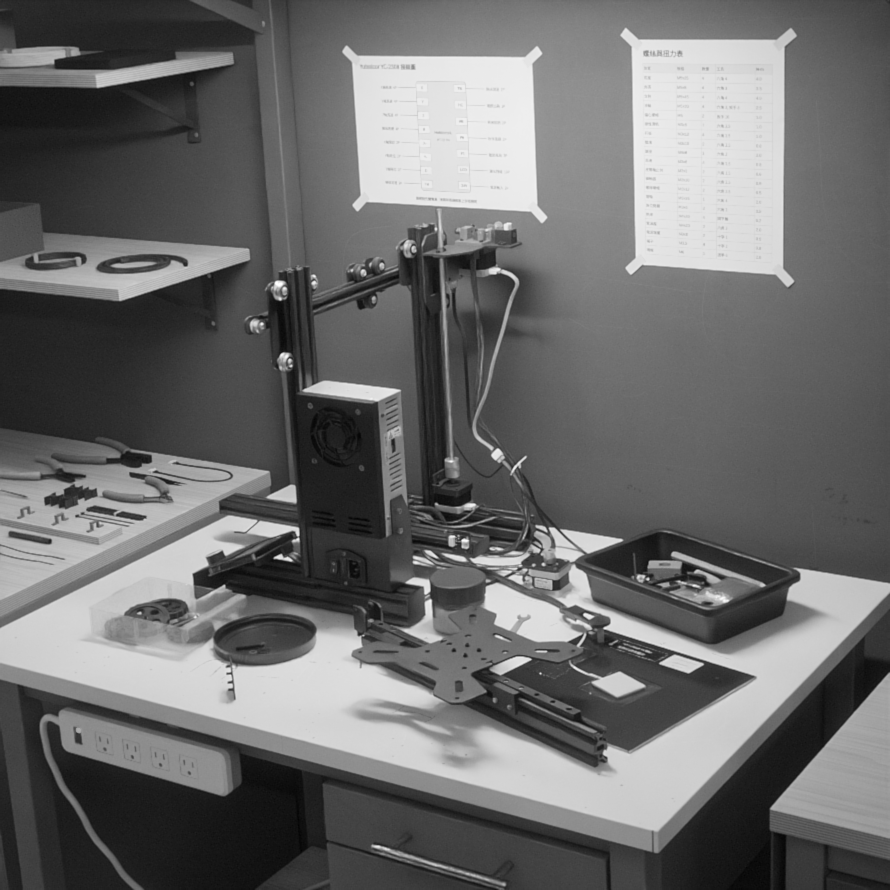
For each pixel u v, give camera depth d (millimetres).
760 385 2369
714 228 2341
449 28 2474
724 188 2317
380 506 2189
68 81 2476
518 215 2497
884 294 2242
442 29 2480
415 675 2085
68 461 2958
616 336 2466
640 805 1778
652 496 2506
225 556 2311
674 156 2343
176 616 2266
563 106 2412
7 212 2769
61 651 2217
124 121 2841
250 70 2678
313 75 2619
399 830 1954
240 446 2900
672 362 2431
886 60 2159
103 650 2214
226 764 2047
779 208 2284
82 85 2464
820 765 1839
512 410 2594
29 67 2607
